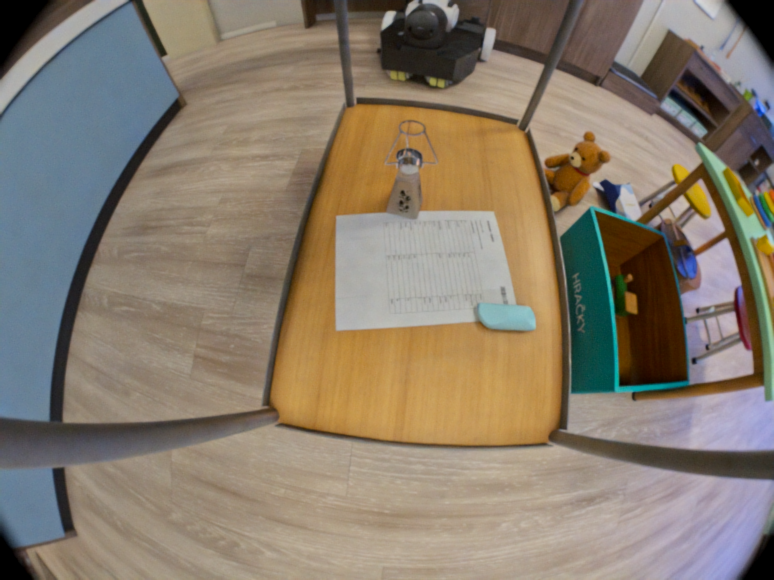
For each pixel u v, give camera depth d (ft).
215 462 1.676
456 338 1.358
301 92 3.023
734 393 1.684
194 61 3.979
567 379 1.241
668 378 1.386
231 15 3.707
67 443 0.194
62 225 1.600
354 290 1.428
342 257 1.486
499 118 1.891
